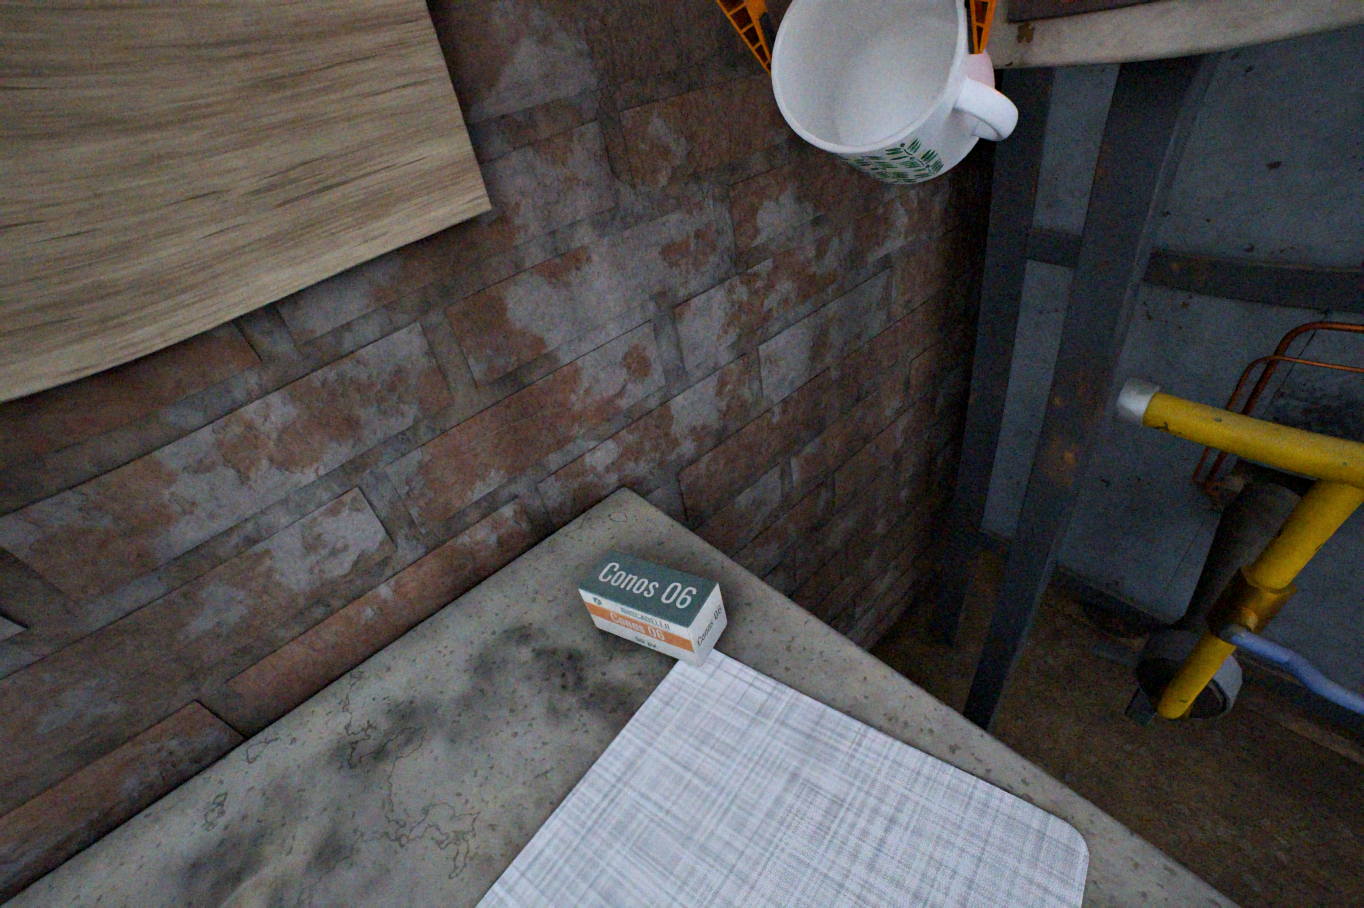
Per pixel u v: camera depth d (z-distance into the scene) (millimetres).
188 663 404
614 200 499
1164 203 377
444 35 363
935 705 390
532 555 568
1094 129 637
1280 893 904
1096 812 319
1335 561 676
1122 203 371
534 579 544
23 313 275
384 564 488
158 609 379
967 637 1352
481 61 384
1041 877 298
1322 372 598
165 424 347
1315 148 528
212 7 276
